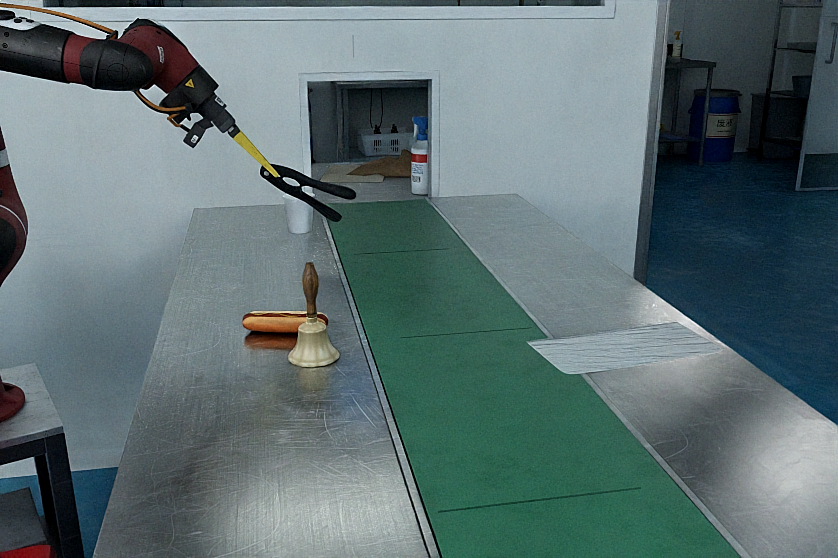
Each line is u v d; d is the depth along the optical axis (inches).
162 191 88.19
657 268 166.64
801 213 209.81
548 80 92.46
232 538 34.16
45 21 80.66
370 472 38.94
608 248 100.65
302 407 45.22
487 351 52.25
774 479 38.30
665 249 179.46
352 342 53.88
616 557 32.82
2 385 61.24
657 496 36.87
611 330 55.76
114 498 36.94
